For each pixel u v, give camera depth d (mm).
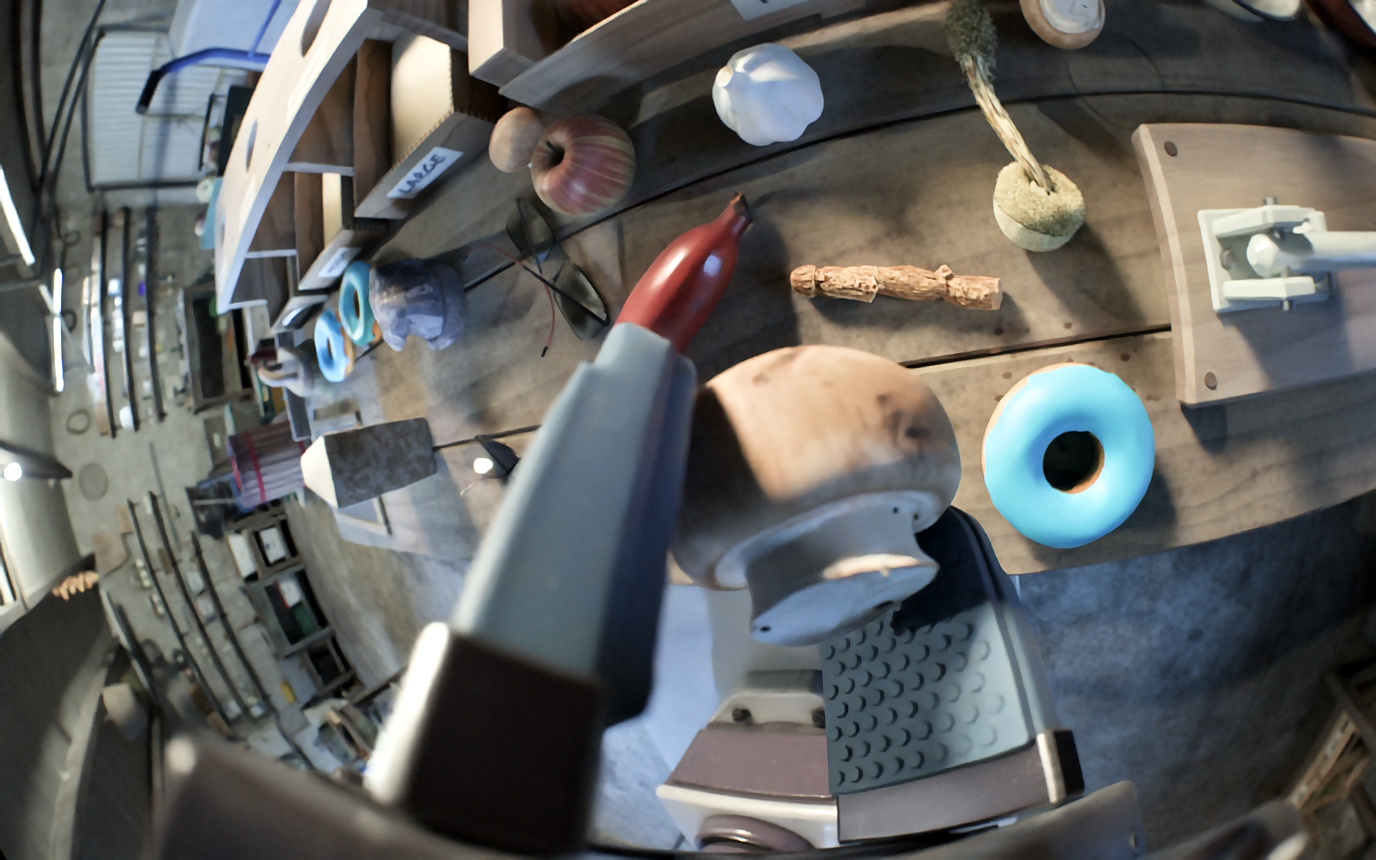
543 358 335
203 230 658
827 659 80
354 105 312
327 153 300
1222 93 106
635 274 287
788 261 246
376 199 322
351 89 310
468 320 365
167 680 1985
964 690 52
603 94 249
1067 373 171
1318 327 95
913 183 207
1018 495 188
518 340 343
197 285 2967
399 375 435
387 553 2317
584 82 230
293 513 3450
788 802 327
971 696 51
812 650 463
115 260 1869
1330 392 104
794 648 472
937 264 213
